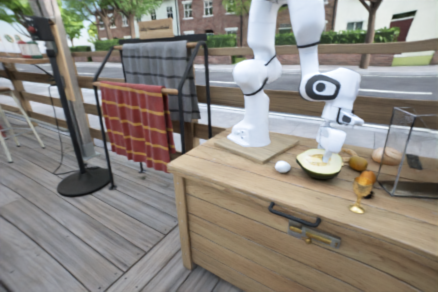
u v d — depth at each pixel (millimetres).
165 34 1481
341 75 773
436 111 961
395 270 637
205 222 1020
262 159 965
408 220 640
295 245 792
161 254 1286
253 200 791
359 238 630
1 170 2280
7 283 1203
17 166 2341
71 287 1129
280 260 851
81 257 1283
